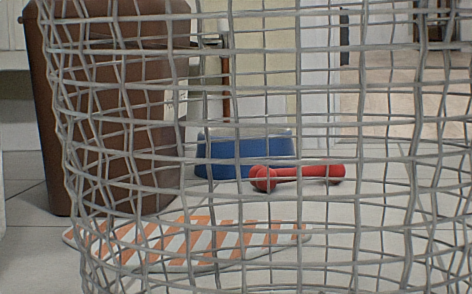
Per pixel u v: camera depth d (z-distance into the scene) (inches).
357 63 196.33
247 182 47.90
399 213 38.75
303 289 27.52
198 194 16.11
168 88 15.82
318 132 60.30
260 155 48.32
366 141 62.02
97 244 33.51
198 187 46.87
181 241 33.55
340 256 31.83
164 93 39.48
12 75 64.39
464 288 27.50
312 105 60.11
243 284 16.26
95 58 38.30
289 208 40.61
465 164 51.54
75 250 34.01
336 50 15.12
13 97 64.59
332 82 60.30
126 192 39.33
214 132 53.40
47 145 39.66
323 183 46.82
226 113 58.96
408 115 25.93
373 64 188.61
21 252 33.97
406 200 41.56
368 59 217.64
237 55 61.24
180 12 41.96
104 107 38.69
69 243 34.66
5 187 48.92
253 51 15.13
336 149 59.64
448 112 81.91
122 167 39.12
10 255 33.56
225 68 58.59
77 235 20.77
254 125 15.47
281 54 60.68
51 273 30.82
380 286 28.01
